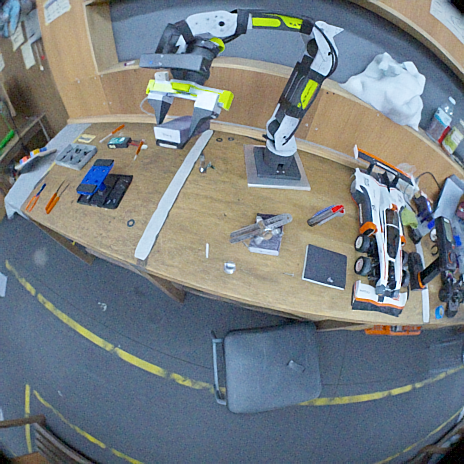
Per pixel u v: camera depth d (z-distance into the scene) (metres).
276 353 0.605
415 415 0.499
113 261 1.105
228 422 0.741
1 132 0.694
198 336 1.012
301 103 0.393
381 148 0.564
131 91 0.646
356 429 0.614
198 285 0.426
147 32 0.494
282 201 0.554
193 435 0.679
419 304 0.389
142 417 0.709
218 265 0.452
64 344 0.865
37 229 1.281
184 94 0.332
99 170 0.495
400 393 0.692
